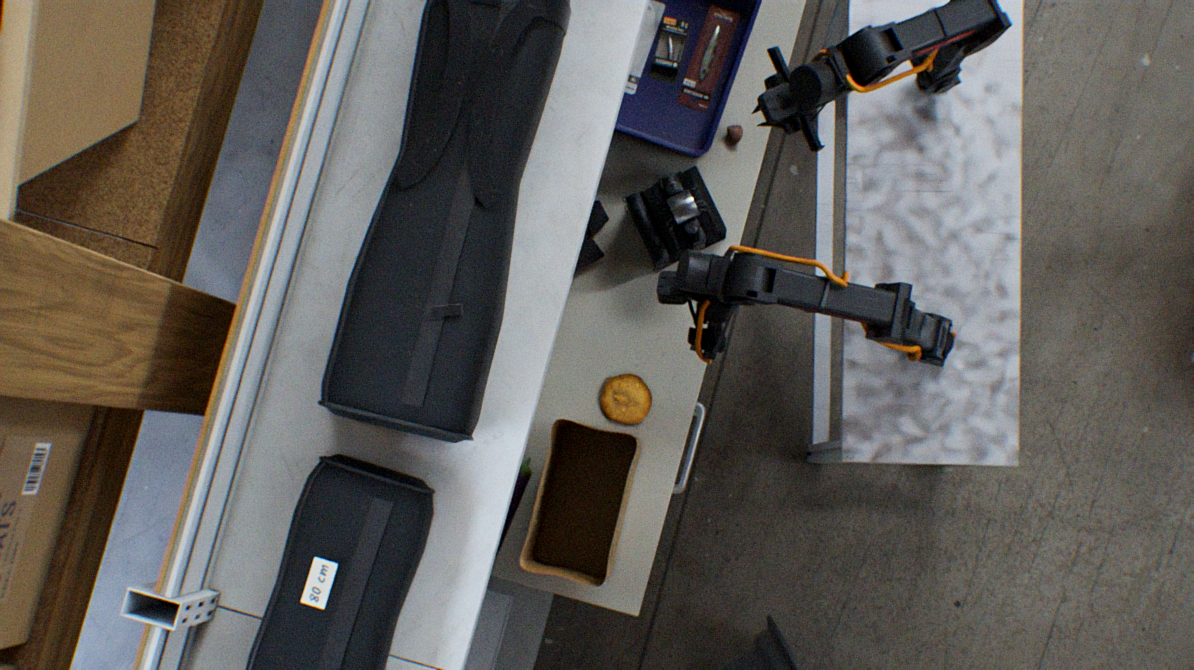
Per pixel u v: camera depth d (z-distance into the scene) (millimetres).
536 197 2036
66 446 1916
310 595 1936
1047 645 3958
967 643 3966
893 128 3162
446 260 1929
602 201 3202
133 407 1920
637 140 3207
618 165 3205
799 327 4030
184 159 2011
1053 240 4018
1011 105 3155
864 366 3135
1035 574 3969
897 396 3129
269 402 2033
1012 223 3141
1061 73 4043
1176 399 3982
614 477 3167
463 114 1956
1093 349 3998
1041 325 4006
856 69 2650
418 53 1969
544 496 3075
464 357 1924
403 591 1960
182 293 1981
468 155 1946
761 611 3991
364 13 2020
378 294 1930
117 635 4051
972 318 3133
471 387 1930
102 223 1995
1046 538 3974
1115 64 4039
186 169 2028
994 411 3120
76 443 1944
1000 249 3139
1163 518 3965
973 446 3117
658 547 4011
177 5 2008
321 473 1971
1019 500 3982
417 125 1964
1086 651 3953
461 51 1947
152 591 1891
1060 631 3958
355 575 1940
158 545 4061
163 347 1966
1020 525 3978
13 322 1532
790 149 4059
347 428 2027
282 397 2033
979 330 3131
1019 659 3958
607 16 2046
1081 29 4048
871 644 3975
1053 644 3957
